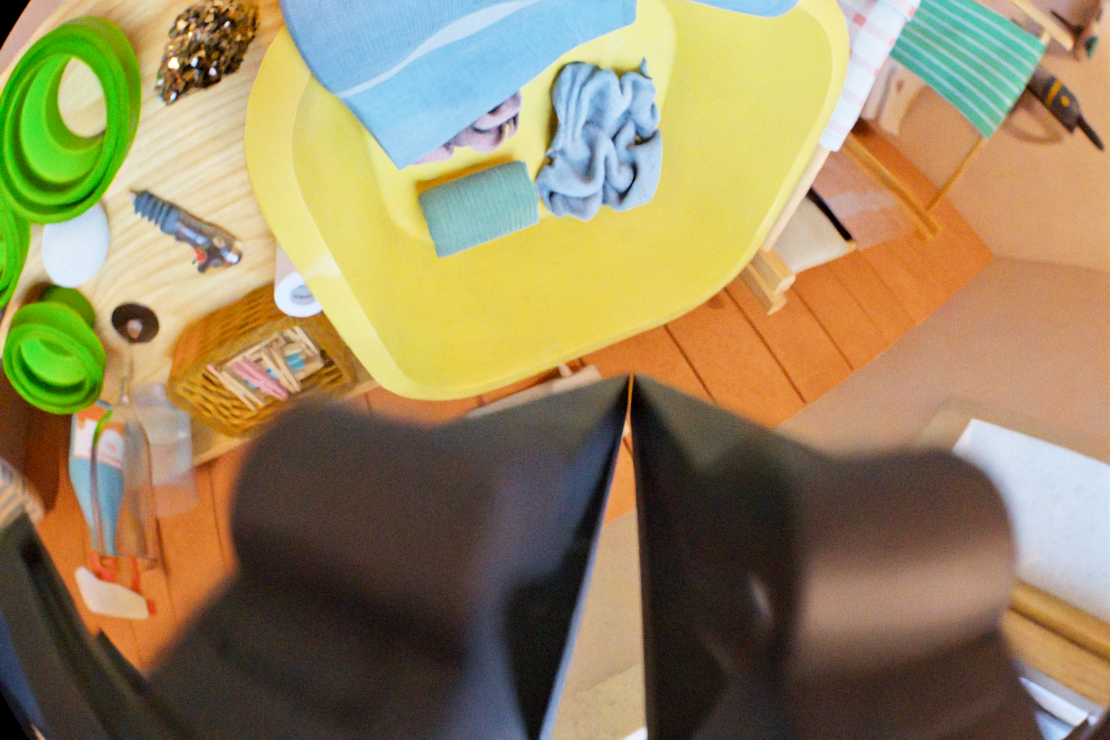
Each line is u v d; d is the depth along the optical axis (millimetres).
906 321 584
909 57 423
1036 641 169
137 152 120
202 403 274
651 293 382
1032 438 233
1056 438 209
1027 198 640
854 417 415
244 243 238
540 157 323
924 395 396
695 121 303
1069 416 224
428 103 178
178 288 220
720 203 335
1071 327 346
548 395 62
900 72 662
